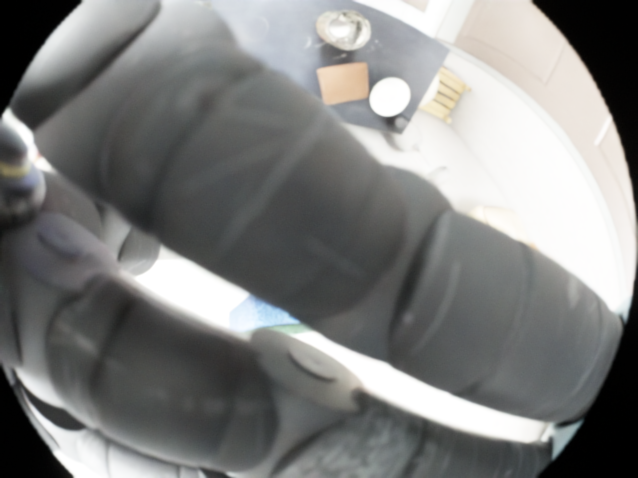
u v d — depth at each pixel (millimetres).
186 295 120
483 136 665
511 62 301
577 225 248
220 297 134
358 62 319
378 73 344
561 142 246
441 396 222
